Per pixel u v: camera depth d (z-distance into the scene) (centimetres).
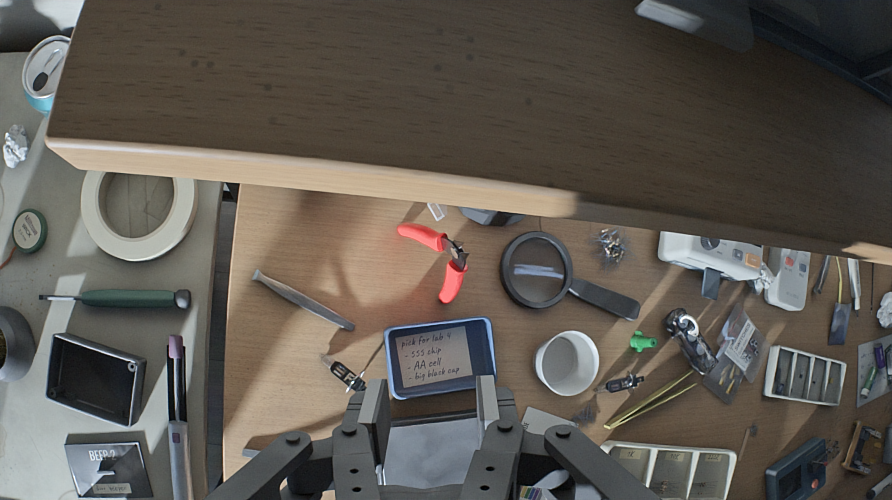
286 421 45.4
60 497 39.7
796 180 11.8
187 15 8.5
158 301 43.9
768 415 59.4
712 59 11.5
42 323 41.6
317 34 9.1
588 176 10.2
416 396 46.9
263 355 45.6
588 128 10.3
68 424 41.2
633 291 55.6
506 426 17.8
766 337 60.3
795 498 57.3
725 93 11.4
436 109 9.5
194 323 46.0
